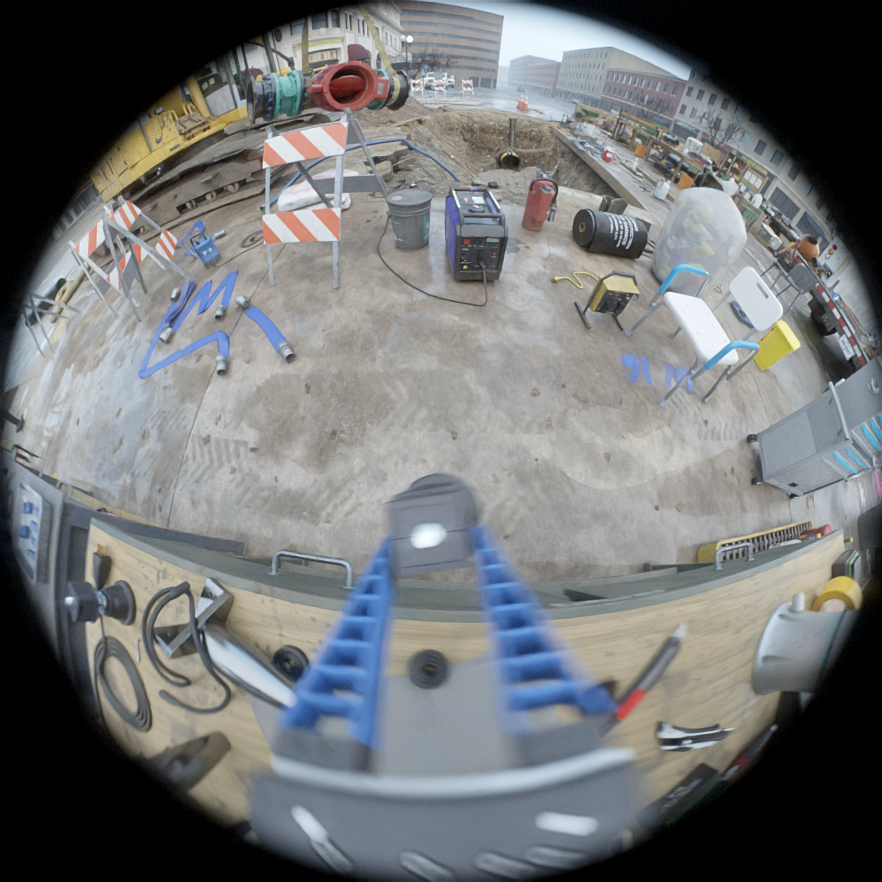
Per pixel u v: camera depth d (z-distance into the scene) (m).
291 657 0.216
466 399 1.337
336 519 1.122
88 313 1.861
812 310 2.125
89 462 1.131
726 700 0.180
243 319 1.543
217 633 0.191
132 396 1.331
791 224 3.247
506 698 0.071
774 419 1.393
